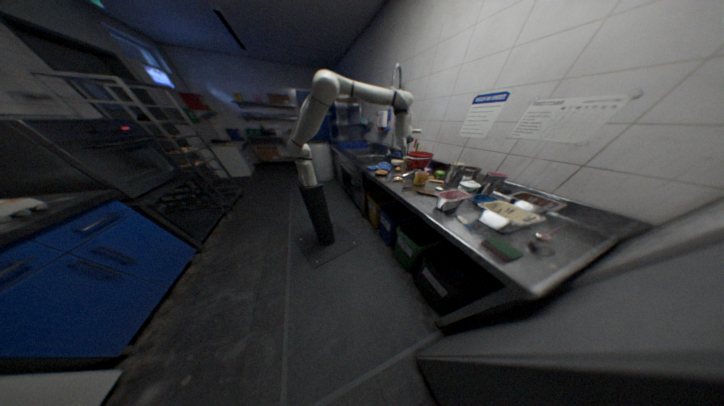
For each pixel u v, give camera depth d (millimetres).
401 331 880
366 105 2299
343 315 942
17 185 730
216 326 871
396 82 1553
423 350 807
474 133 993
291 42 2200
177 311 930
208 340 815
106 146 820
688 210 476
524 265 454
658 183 507
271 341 821
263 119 3461
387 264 1292
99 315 656
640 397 145
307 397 659
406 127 683
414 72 1310
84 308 624
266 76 3029
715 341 128
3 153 657
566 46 598
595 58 550
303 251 1374
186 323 878
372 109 2161
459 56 956
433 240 1334
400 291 1089
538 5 633
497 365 291
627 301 252
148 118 1233
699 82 421
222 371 718
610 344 184
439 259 1024
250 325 881
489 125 905
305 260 1299
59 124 721
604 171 593
